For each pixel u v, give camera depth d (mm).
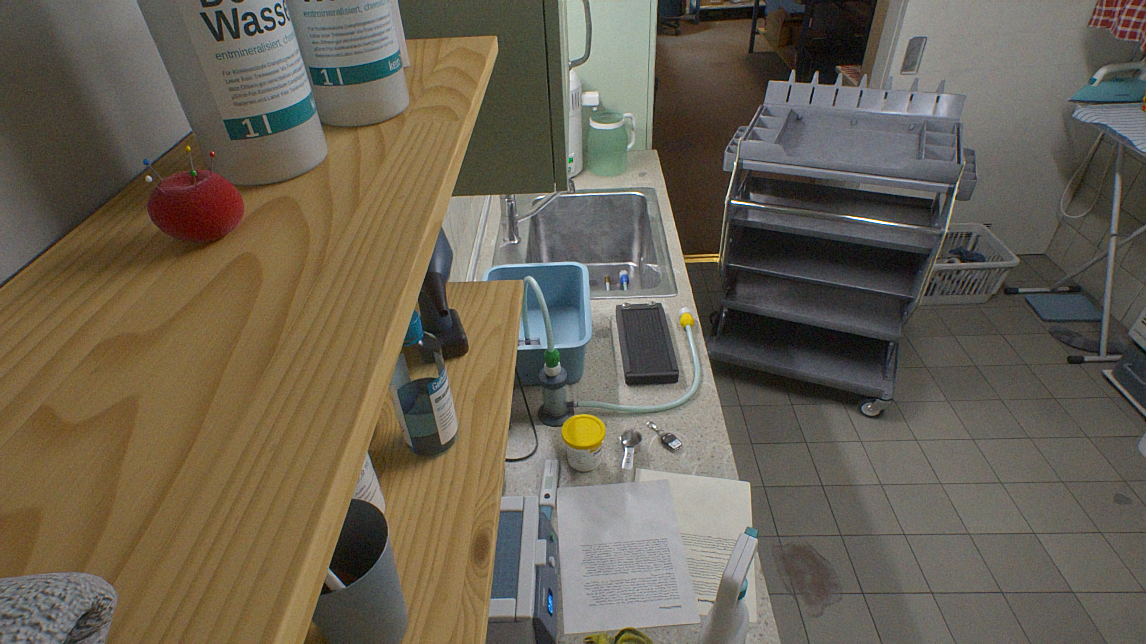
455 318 823
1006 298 3081
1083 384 2615
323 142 468
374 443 701
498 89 841
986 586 1971
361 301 331
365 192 431
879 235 2210
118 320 328
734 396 2655
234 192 383
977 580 1987
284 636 196
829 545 2102
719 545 1125
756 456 2405
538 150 891
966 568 2019
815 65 5039
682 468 1262
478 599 554
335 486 239
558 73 829
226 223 379
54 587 177
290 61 421
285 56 416
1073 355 2751
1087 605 1914
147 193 445
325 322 318
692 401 1404
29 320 331
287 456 250
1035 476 2277
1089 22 2527
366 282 344
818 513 2199
